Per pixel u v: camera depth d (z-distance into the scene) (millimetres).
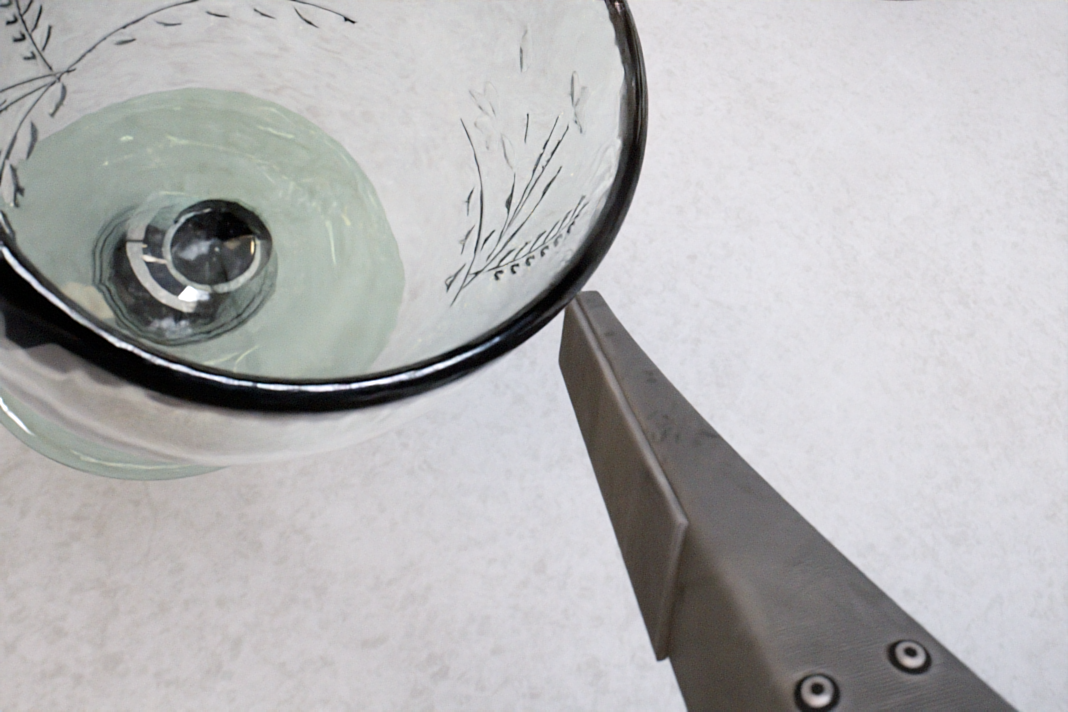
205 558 348
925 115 631
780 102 589
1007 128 654
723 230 518
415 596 365
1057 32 743
